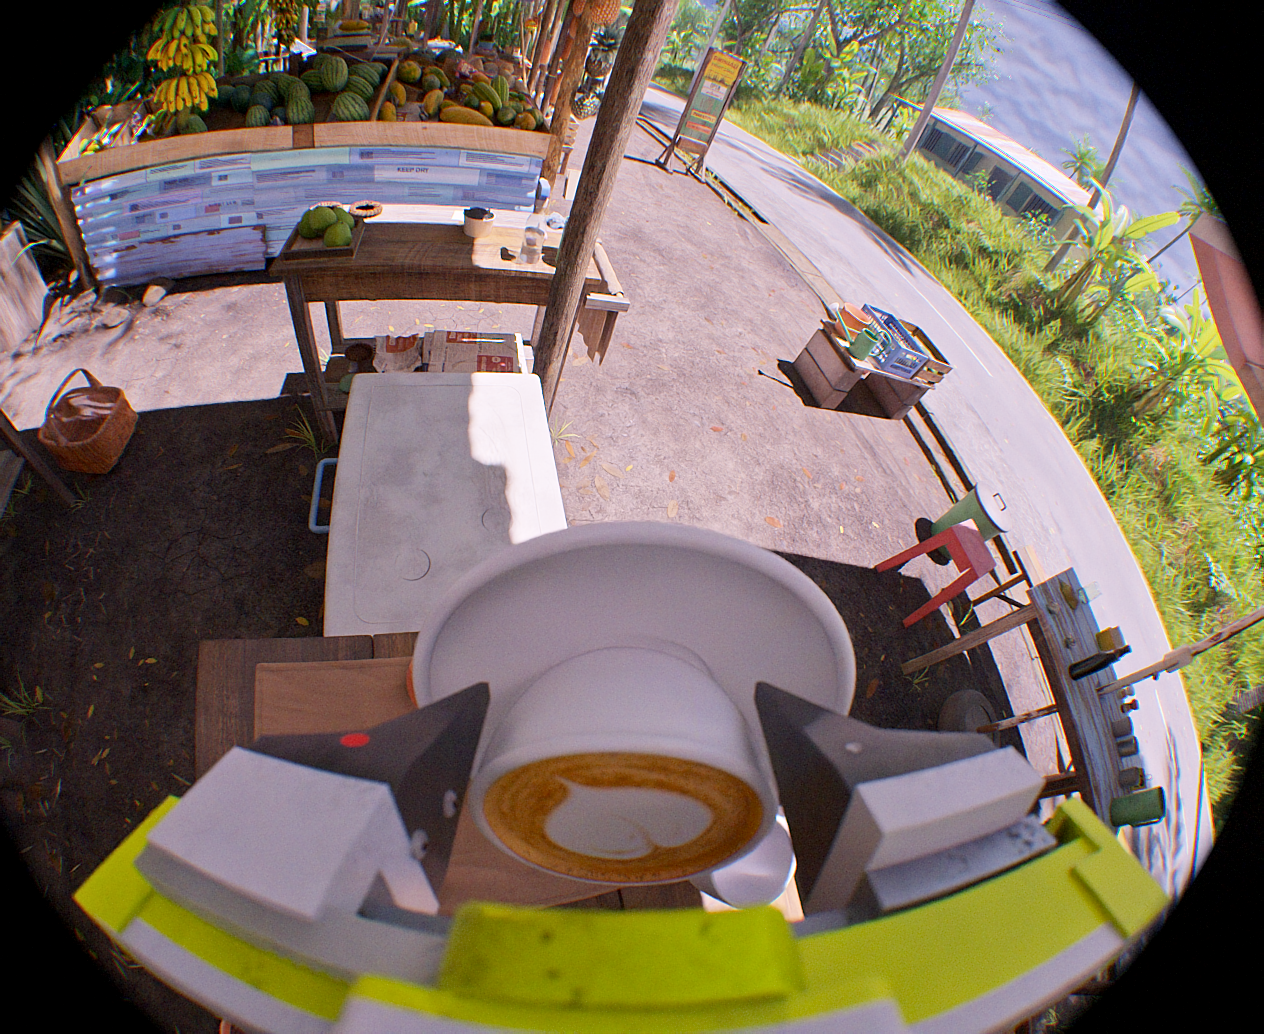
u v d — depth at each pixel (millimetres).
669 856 124
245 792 54
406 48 1912
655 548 119
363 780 63
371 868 53
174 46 667
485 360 1516
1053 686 1040
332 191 1701
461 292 1117
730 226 4002
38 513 879
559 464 1712
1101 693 984
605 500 1689
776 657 144
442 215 1149
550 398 1406
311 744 73
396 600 609
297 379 1563
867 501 2195
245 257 1735
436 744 85
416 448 751
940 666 1760
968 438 3048
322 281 950
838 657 127
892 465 2477
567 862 128
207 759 276
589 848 123
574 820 114
